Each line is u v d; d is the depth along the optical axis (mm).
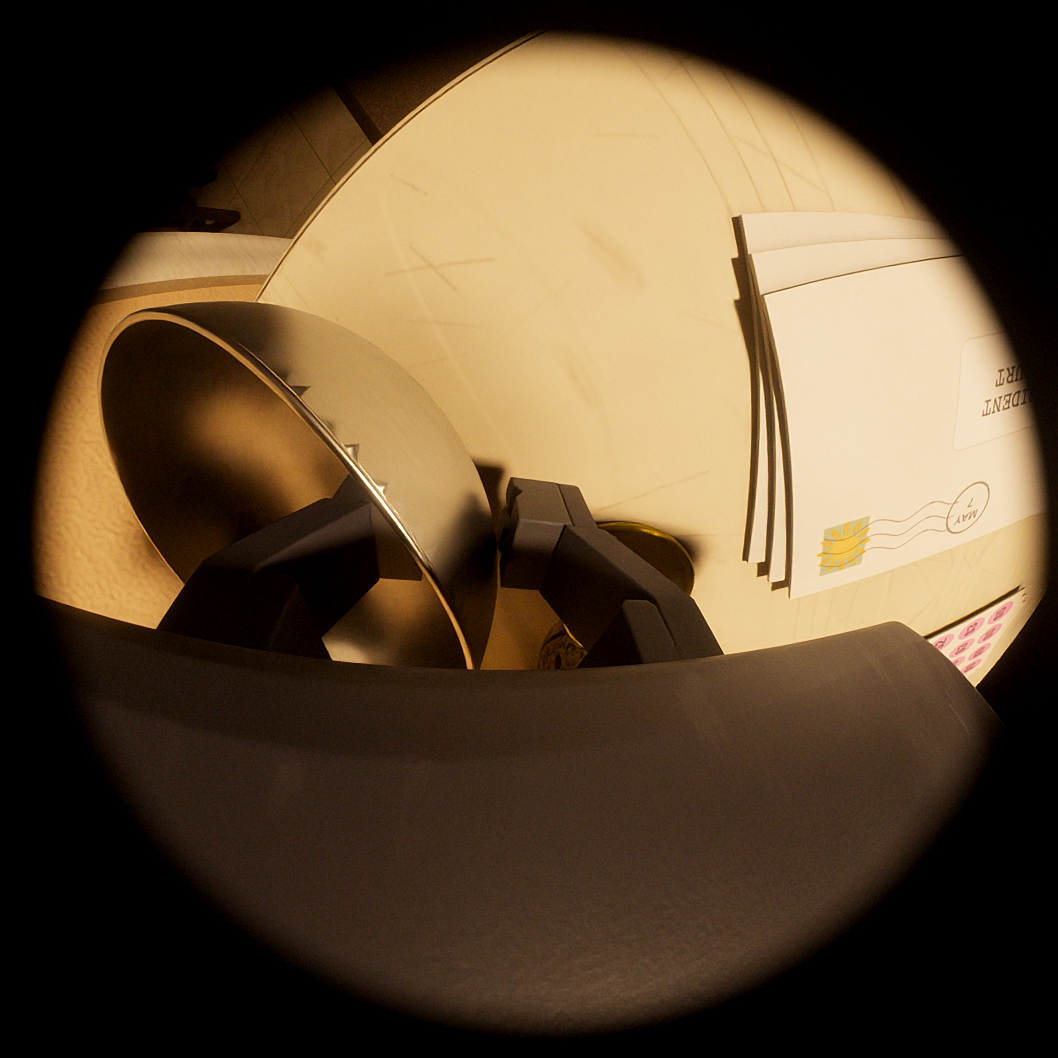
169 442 59
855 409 59
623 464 91
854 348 51
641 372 74
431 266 65
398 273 66
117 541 83
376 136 397
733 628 124
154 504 61
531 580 61
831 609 108
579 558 52
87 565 68
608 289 63
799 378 60
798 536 85
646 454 87
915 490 65
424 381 85
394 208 55
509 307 69
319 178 460
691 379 72
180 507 71
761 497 85
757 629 122
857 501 73
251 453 85
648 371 73
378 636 111
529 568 59
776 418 69
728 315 60
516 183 50
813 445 68
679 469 88
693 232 51
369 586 52
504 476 100
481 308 70
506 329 73
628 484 94
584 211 53
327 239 60
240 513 92
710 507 93
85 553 68
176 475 66
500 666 177
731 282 56
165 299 103
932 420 52
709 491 90
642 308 64
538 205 53
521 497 56
